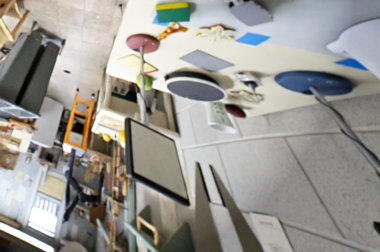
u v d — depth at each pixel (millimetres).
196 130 1186
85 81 3203
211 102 762
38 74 1901
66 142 3002
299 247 679
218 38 521
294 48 499
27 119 3382
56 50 2180
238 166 883
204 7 471
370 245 556
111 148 3967
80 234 4196
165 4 494
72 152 3013
